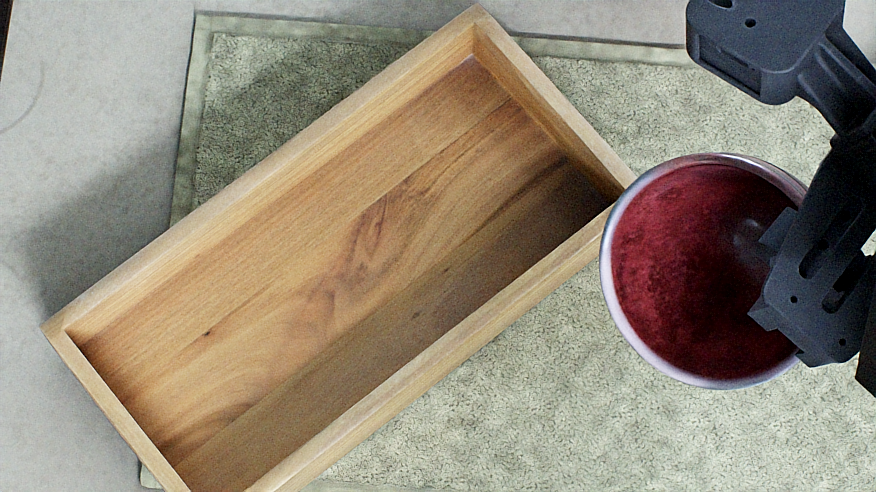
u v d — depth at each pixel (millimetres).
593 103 1163
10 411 1109
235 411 1095
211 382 1100
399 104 1145
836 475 1097
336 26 1177
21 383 1114
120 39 1178
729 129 1159
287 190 1131
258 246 1124
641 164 1152
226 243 1124
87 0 1186
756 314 741
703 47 721
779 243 770
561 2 1187
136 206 1146
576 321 1123
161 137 1159
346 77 1167
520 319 1123
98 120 1162
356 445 1094
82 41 1177
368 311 1112
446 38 1118
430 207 1131
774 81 703
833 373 1115
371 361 1104
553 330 1122
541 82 1111
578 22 1183
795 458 1100
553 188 1136
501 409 1108
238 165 1150
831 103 715
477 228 1128
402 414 1106
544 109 1120
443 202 1132
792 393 1111
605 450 1101
